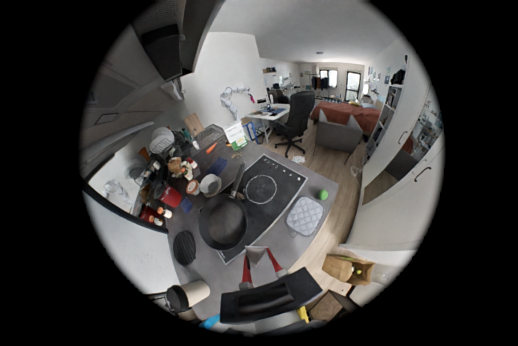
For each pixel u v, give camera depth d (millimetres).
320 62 3445
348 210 708
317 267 374
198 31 63
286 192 351
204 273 117
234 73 1298
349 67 2407
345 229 564
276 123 1334
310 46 1582
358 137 807
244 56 1219
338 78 3362
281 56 2815
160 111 634
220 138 882
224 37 774
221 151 695
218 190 407
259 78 1702
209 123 1413
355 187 870
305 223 235
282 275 56
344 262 219
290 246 195
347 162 1218
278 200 333
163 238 178
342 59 2080
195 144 827
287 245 200
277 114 1471
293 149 1805
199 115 1230
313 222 228
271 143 2109
